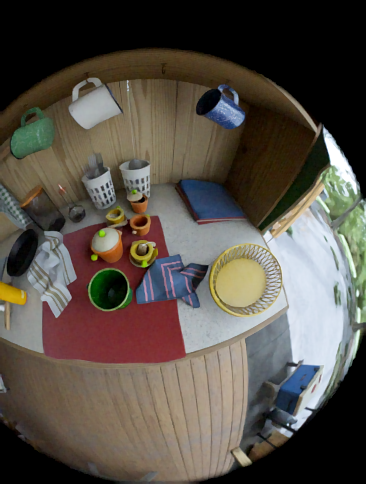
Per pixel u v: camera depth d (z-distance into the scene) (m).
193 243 0.333
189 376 0.855
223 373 0.833
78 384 0.768
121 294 0.274
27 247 0.345
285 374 0.618
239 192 0.388
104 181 0.303
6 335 0.196
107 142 0.247
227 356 0.907
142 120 0.197
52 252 0.292
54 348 0.217
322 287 1.039
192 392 0.773
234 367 0.844
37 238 0.349
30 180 0.237
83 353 0.221
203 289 0.283
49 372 0.766
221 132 0.225
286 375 0.603
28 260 0.292
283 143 0.092
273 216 0.276
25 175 0.205
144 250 0.290
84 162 0.287
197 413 0.676
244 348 0.918
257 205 0.319
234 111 0.074
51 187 0.317
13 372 0.560
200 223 0.359
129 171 0.286
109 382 0.822
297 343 0.777
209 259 0.314
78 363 0.209
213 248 0.327
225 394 0.712
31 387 0.560
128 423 0.582
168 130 0.238
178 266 0.302
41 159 0.195
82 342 0.232
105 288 0.260
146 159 0.339
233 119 0.095
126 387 0.809
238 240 0.339
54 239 0.336
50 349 0.213
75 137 0.189
